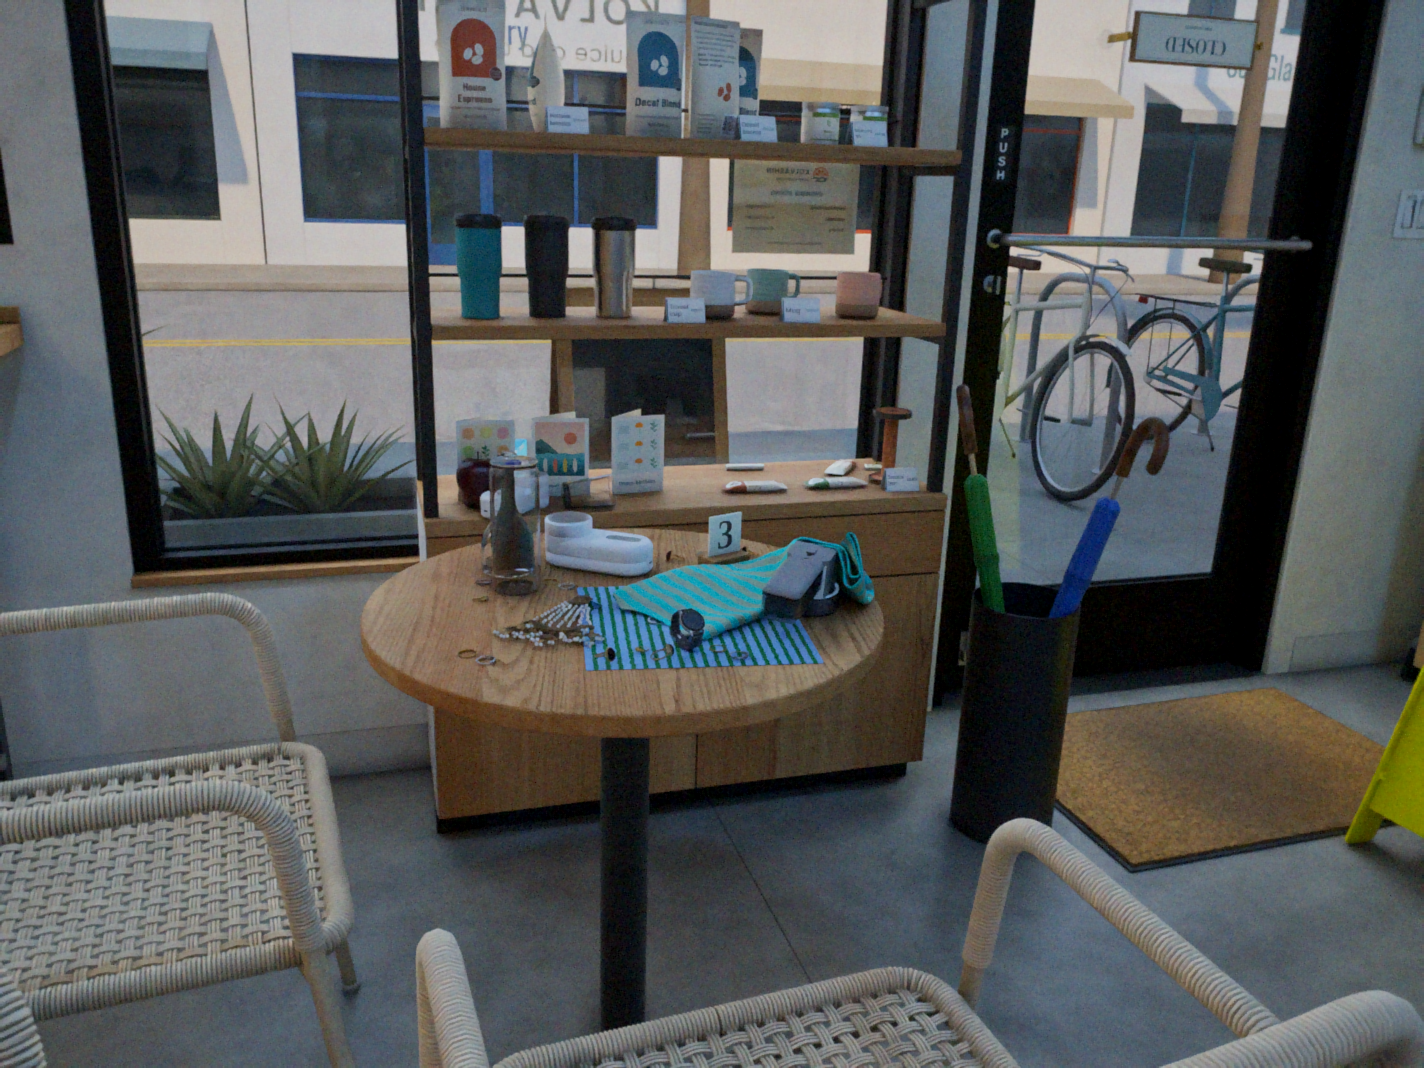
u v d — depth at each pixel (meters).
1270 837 2.268
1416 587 3.140
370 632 1.227
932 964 1.878
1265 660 3.078
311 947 1.137
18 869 1.322
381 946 1.879
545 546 1.459
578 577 1.417
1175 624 3.033
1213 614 3.060
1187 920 2.014
